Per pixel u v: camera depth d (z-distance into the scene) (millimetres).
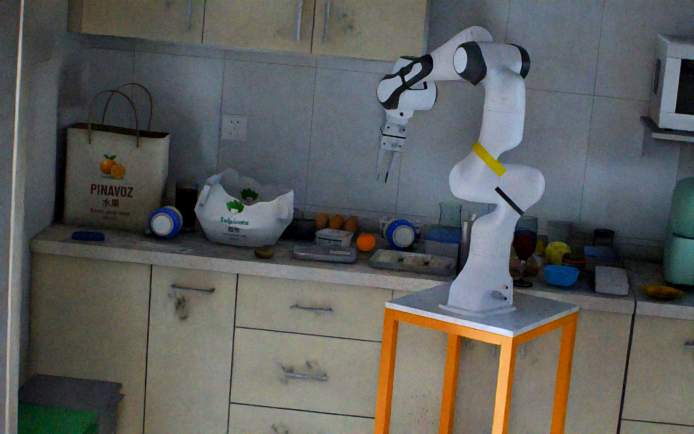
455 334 4506
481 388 4609
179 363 4624
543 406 4614
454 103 5001
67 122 4827
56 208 4805
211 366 4623
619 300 4511
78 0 4666
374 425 4645
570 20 4930
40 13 4394
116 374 4639
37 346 4629
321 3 4627
